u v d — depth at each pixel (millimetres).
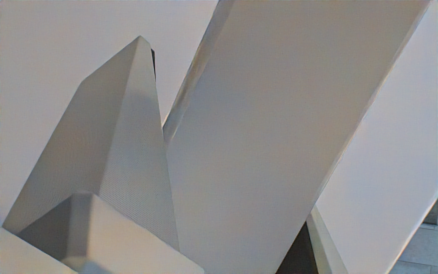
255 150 123
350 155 253
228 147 123
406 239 274
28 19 217
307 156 125
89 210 76
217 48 114
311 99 120
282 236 133
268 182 127
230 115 120
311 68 117
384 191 262
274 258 135
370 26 115
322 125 122
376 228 269
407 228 271
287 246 134
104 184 89
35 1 215
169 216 98
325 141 124
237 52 114
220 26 112
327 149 125
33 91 228
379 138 251
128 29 222
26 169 241
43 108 231
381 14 114
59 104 231
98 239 74
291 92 119
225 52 114
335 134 124
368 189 260
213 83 116
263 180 126
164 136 121
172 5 220
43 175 110
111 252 75
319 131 123
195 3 220
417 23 116
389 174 258
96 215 77
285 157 125
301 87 119
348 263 276
